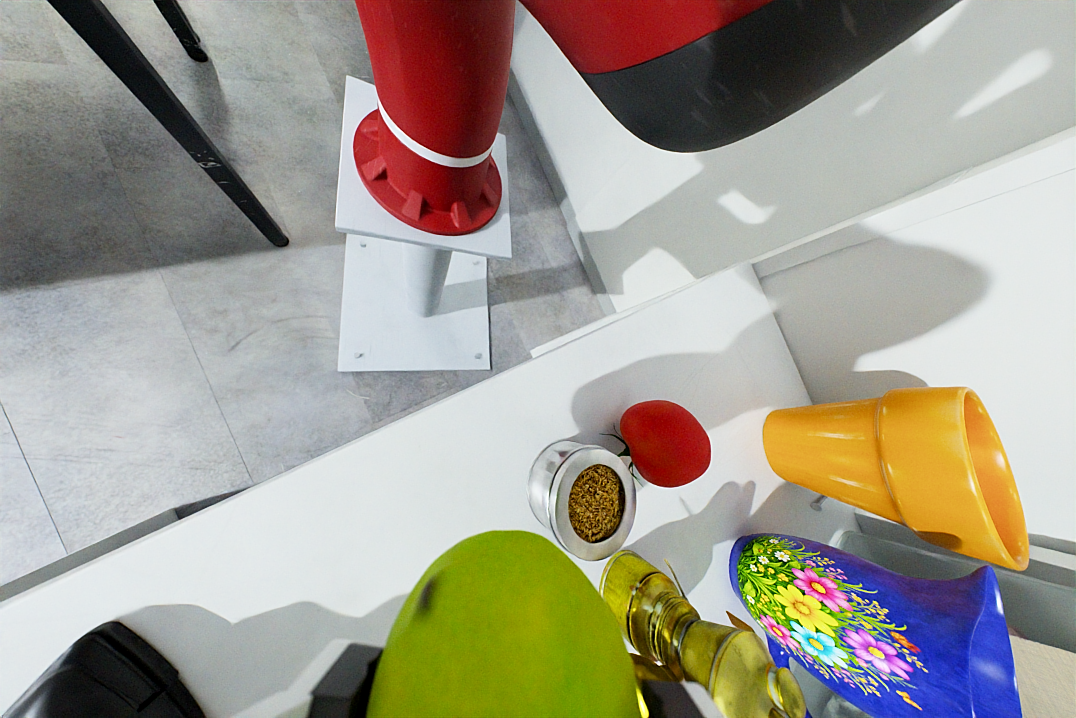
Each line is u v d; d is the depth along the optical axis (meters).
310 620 0.126
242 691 0.113
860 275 0.297
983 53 0.392
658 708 0.059
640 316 0.258
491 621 0.055
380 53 0.207
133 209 0.651
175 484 0.599
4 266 0.556
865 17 0.079
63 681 0.088
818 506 0.315
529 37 1.046
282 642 0.121
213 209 0.715
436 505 0.156
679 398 0.260
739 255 0.728
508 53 0.224
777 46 0.086
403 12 0.175
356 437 0.754
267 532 0.125
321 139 0.860
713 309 0.312
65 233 0.599
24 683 0.093
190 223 0.690
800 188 0.590
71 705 0.087
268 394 0.693
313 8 0.928
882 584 0.175
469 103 0.234
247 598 0.119
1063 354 0.223
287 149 0.814
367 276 0.831
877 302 0.294
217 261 0.699
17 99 0.605
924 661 0.146
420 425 0.160
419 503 0.153
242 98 0.790
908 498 0.200
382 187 0.326
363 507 0.142
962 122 0.422
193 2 0.782
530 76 1.112
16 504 0.511
